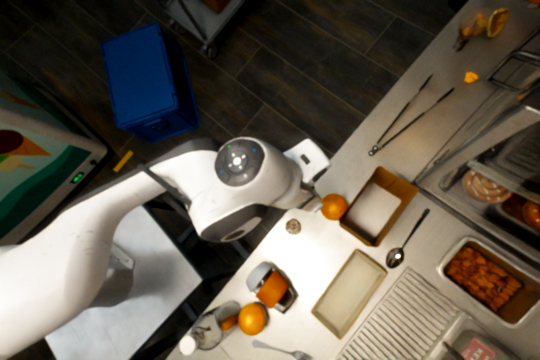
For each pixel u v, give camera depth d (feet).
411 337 2.613
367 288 2.744
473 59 3.005
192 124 6.895
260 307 2.776
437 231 2.746
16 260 1.279
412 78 3.080
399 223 2.818
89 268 1.350
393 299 2.660
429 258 2.714
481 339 2.344
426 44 6.345
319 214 2.977
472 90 2.945
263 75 6.961
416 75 3.079
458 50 3.036
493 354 2.133
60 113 6.802
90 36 8.177
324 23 6.919
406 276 2.679
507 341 2.526
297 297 2.859
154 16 7.928
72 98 7.882
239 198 1.392
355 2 6.868
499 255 2.417
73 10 8.427
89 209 1.447
